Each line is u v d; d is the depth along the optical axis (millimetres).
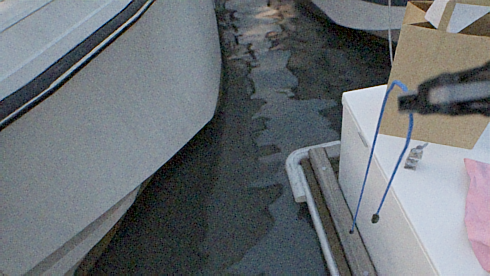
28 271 934
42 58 678
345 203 1219
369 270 1065
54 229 889
